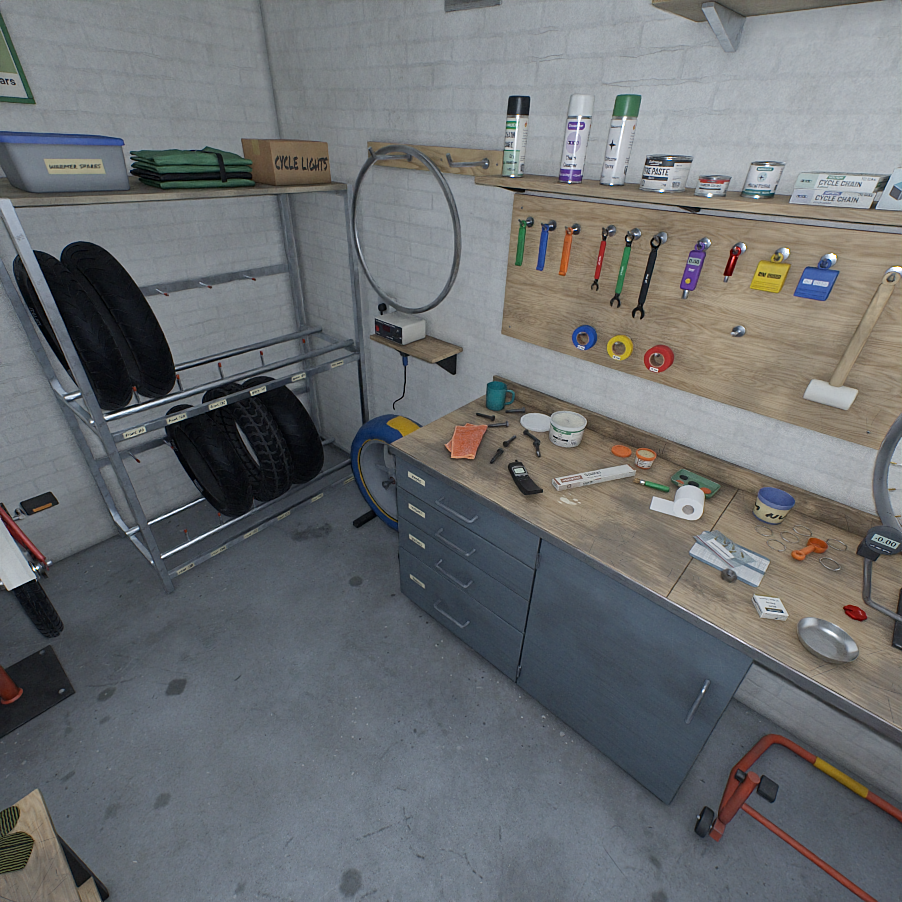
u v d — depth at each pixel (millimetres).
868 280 1195
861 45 1080
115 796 1615
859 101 1111
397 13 1763
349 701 1883
